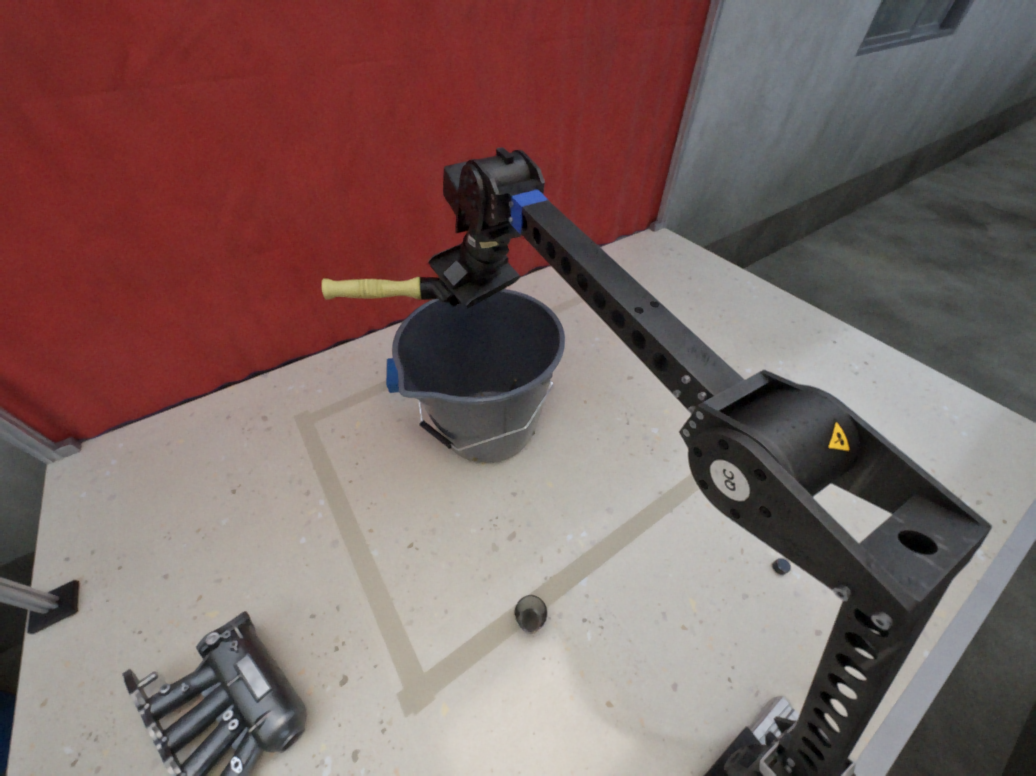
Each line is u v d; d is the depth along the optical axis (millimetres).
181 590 700
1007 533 768
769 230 2601
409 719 584
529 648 643
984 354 2167
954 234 3046
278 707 544
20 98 583
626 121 1201
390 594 696
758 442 242
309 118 779
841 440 250
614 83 1111
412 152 922
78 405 863
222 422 943
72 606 673
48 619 659
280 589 701
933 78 2633
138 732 575
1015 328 2311
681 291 1294
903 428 932
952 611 679
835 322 1190
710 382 290
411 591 699
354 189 906
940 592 217
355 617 672
